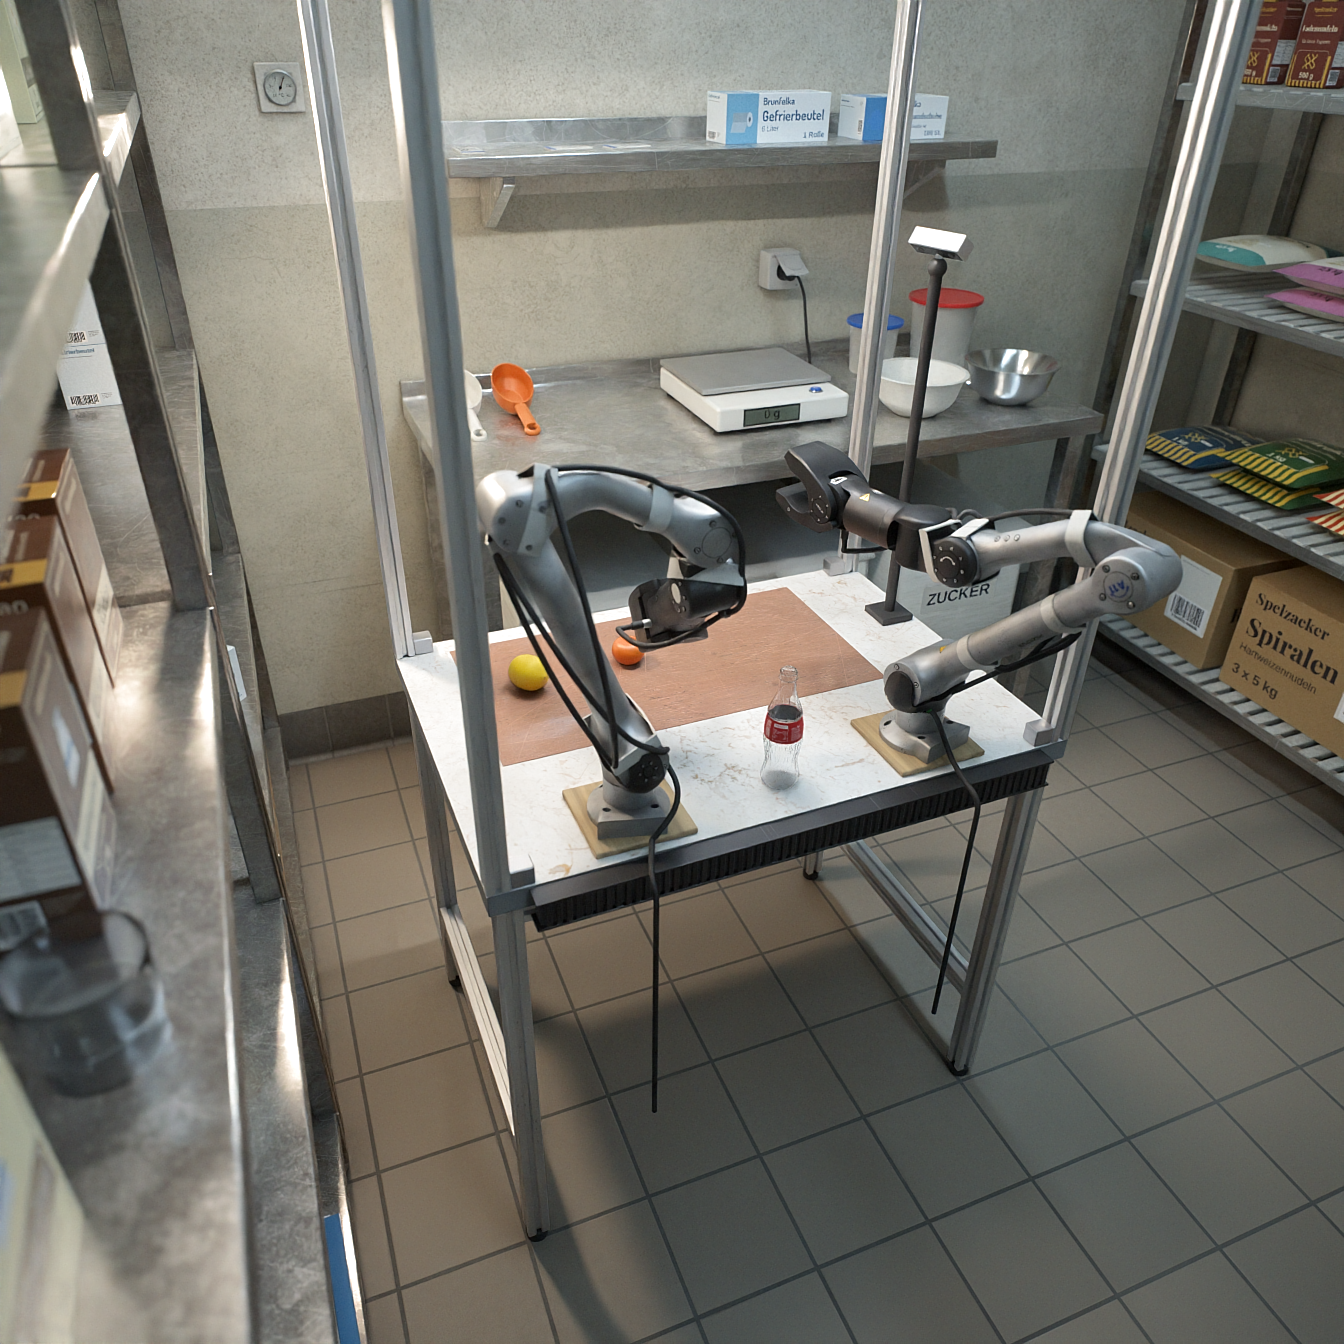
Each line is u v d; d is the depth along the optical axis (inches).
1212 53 41.59
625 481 43.25
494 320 90.26
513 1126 59.58
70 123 35.60
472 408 84.14
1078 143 102.58
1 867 27.26
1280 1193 67.38
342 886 90.06
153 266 78.91
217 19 72.95
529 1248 63.85
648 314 95.09
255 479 89.49
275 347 84.87
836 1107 72.34
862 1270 62.95
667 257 93.12
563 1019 78.41
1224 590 104.87
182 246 78.96
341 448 90.88
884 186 62.79
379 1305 60.95
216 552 89.64
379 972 82.05
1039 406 90.69
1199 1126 71.40
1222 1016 79.31
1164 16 99.25
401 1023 77.94
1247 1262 63.61
